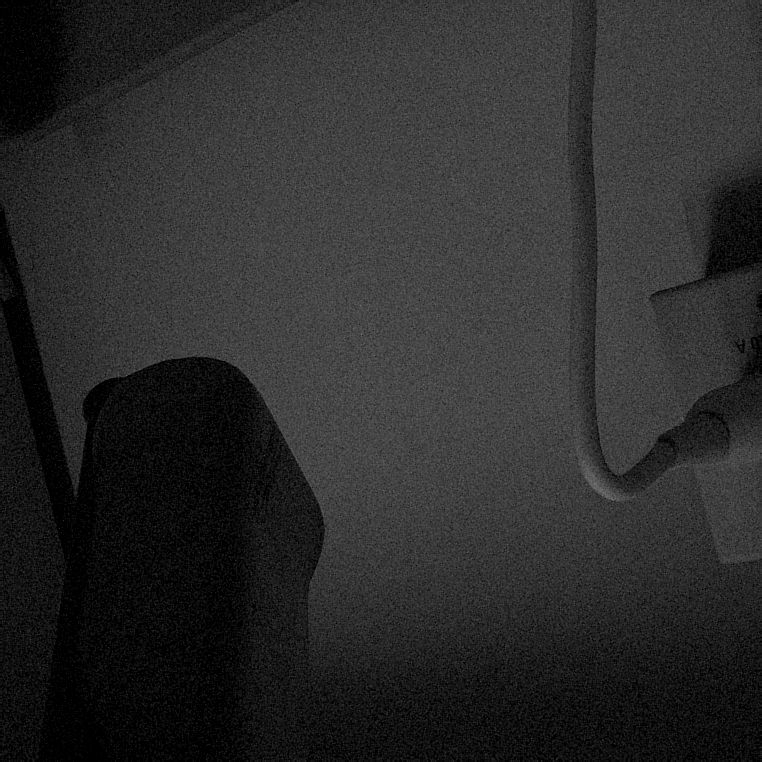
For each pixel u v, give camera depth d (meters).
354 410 0.668
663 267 0.557
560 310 0.590
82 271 0.780
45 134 0.752
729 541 0.515
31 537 0.786
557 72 0.577
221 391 0.115
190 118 0.713
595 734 0.604
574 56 0.448
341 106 0.650
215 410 0.114
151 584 0.105
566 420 0.594
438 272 0.627
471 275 0.616
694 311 0.513
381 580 0.670
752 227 0.532
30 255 0.808
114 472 0.112
